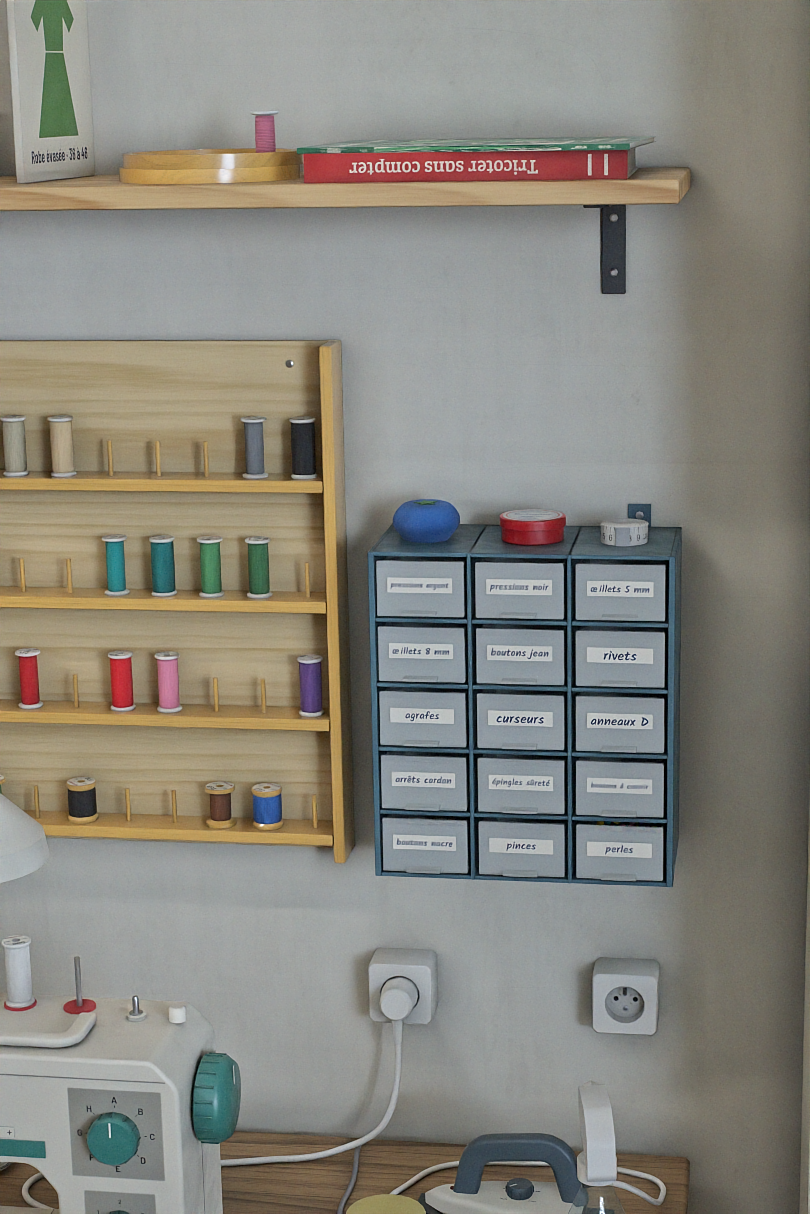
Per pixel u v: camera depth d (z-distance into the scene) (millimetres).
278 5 2038
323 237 2082
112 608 2148
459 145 1819
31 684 2195
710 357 2051
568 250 2049
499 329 2076
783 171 2001
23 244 2130
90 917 2288
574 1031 2231
